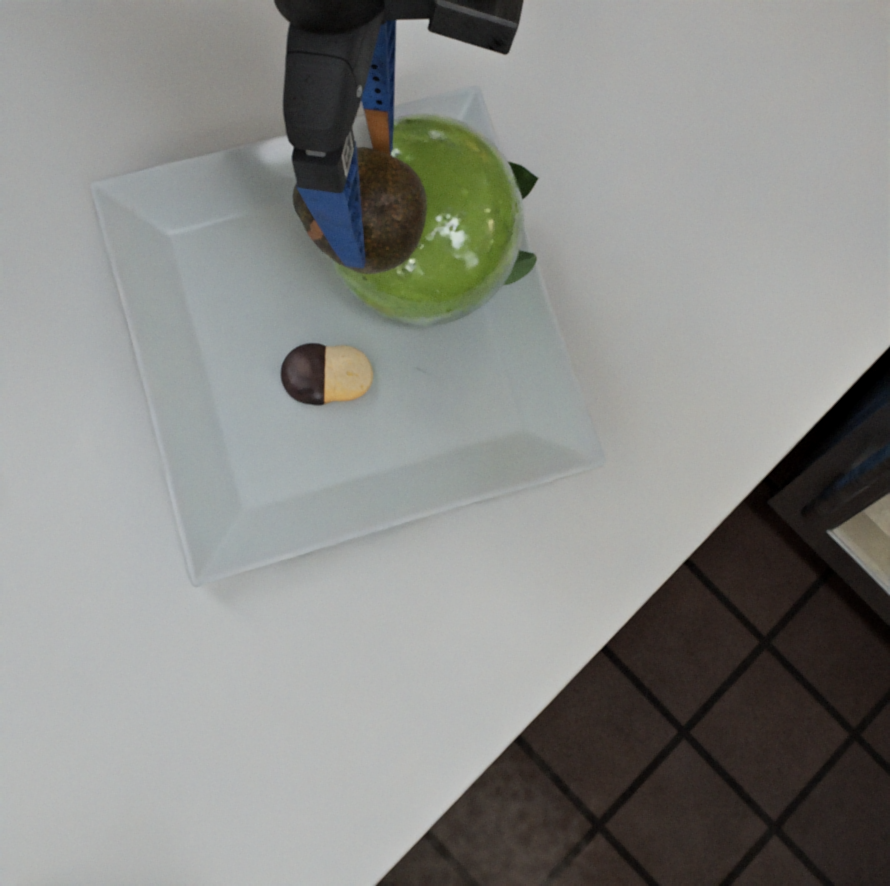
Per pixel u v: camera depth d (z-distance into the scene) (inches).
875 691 71.88
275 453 39.55
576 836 68.78
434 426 40.13
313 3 26.22
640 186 43.02
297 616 38.70
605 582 39.65
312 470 39.51
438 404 40.32
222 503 38.80
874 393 62.82
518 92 43.54
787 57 44.64
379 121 33.37
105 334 40.41
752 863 69.11
